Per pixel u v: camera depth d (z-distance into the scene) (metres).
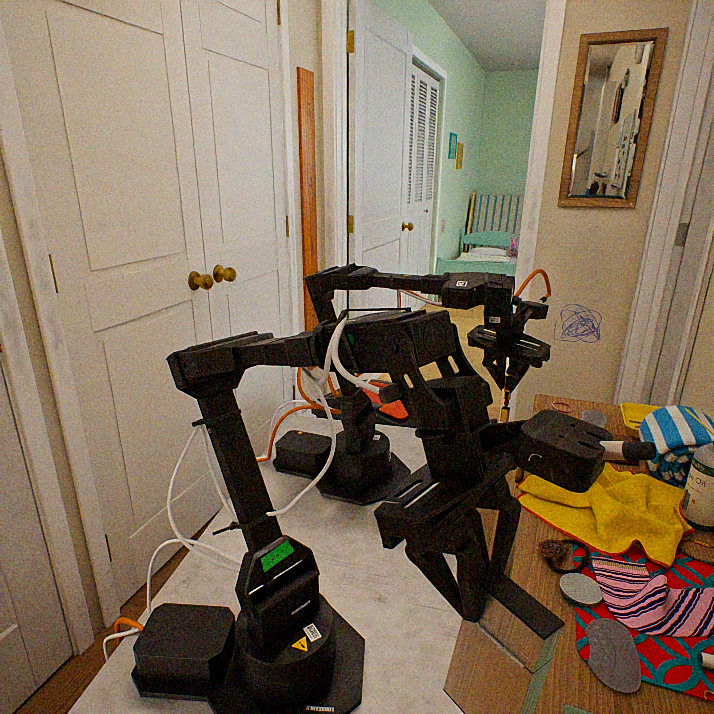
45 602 1.310
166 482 1.696
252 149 1.910
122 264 1.404
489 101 6.546
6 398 1.143
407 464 1.148
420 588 0.808
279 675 0.599
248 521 0.620
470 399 0.350
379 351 0.377
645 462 0.934
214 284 1.799
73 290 1.269
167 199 1.532
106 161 1.312
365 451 1.042
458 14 4.063
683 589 0.645
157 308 1.551
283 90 2.040
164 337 1.597
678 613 0.609
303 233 2.358
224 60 1.701
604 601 0.619
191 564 0.854
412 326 0.349
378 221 2.920
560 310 2.267
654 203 1.975
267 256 2.107
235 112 1.786
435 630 0.735
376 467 1.039
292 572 0.650
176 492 1.758
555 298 2.258
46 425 1.247
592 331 2.247
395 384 0.362
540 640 0.341
